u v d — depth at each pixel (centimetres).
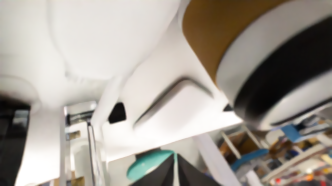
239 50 8.4
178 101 21.7
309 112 10.2
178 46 17.2
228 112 31.9
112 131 23.1
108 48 9.9
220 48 9.3
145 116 22.5
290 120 10.2
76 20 8.4
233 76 8.6
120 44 10.0
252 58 7.7
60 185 12.4
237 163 240.3
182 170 11.8
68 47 9.1
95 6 8.3
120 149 27.2
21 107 15.7
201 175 10.7
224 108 30.2
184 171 11.4
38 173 23.7
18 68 13.3
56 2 7.8
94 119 13.7
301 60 6.6
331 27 6.5
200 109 25.1
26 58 13.0
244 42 8.3
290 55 6.7
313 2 7.8
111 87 12.5
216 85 10.9
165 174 11.0
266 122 8.5
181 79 20.8
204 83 23.0
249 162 237.1
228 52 9.0
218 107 29.2
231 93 9.1
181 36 16.5
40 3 11.1
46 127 18.4
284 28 7.2
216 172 125.7
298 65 6.6
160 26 10.2
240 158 234.0
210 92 25.1
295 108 9.4
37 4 11.0
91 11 8.3
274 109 7.5
